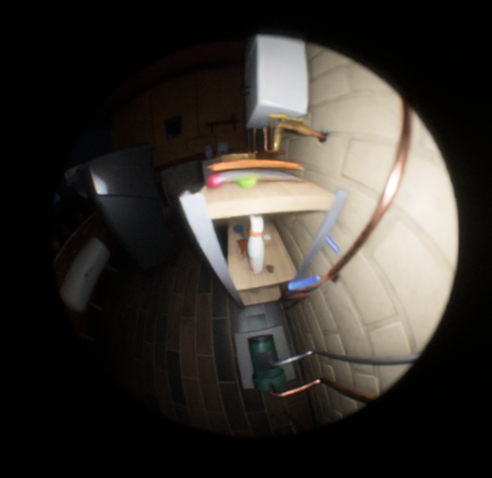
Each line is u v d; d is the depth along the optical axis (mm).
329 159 188
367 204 128
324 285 277
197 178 1235
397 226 75
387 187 68
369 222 112
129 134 579
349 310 166
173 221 1578
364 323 113
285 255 502
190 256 1039
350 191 161
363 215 142
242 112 1027
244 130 1271
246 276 426
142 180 485
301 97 124
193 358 367
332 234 239
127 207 440
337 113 95
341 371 96
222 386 238
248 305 641
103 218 273
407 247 57
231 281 314
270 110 182
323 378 123
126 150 250
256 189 186
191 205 133
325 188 234
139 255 609
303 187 208
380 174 84
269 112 196
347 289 188
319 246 266
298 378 270
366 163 102
